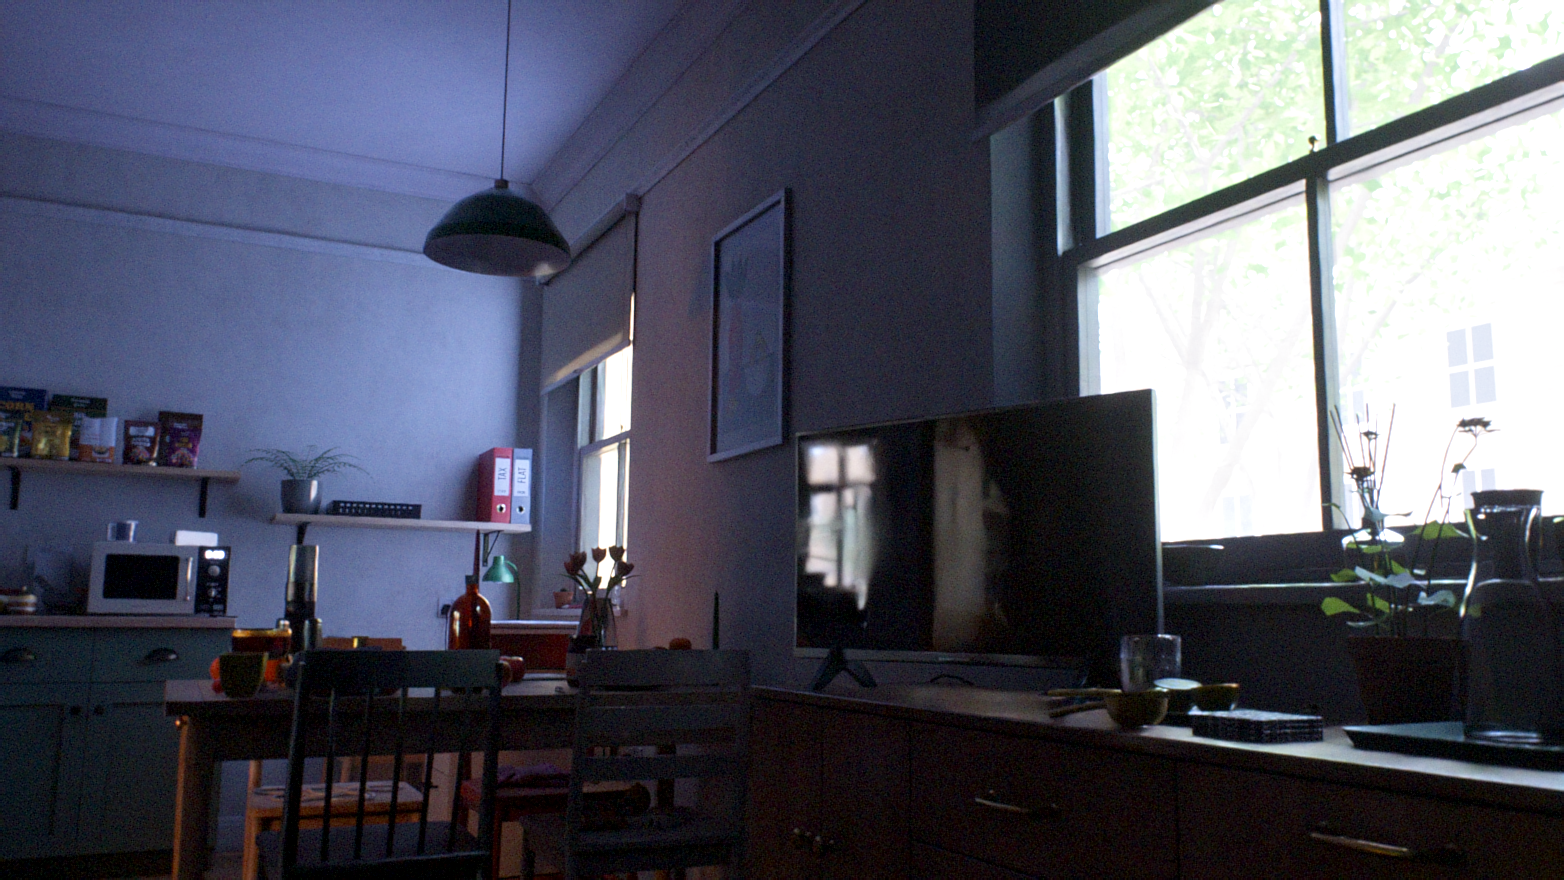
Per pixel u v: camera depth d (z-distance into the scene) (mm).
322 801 3076
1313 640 1716
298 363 5107
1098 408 1925
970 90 2586
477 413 5415
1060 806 1497
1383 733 1231
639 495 4251
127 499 4769
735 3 3727
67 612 4403
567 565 3221
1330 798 1155
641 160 4489
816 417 3107
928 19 2758
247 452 4980
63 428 4514
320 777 4958
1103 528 1897
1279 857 1202
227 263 5030
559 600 5148
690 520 3815
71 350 4743
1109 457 1903
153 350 4871
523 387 5521
